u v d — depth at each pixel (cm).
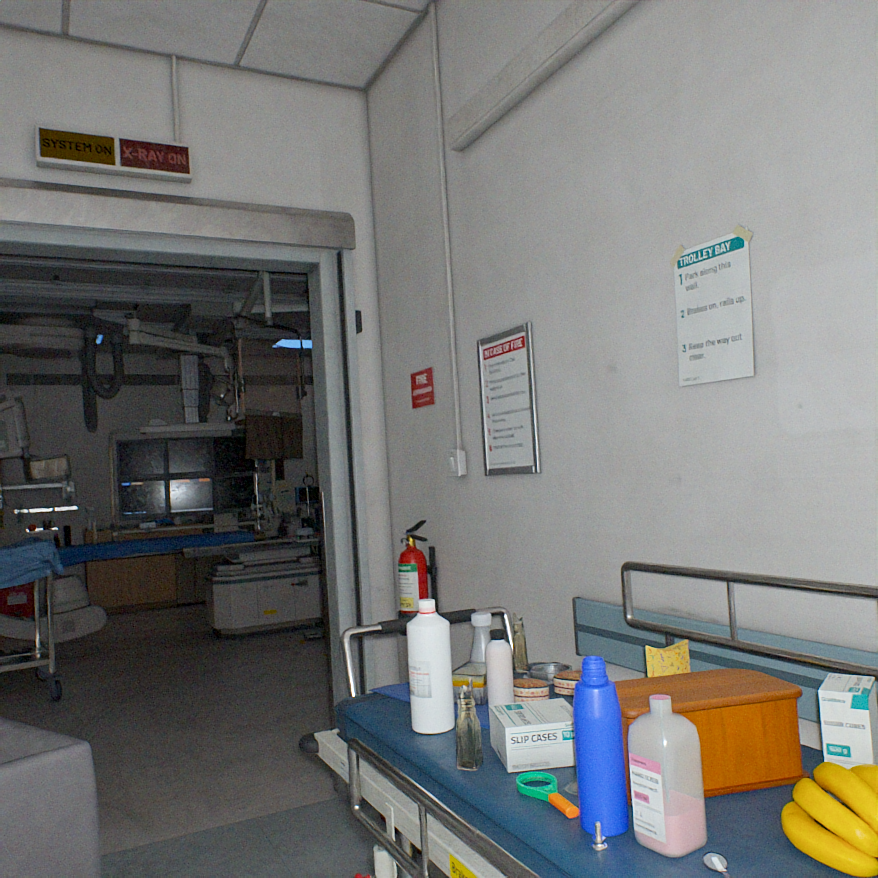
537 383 231.3
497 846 104.0
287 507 838.0
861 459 141.1
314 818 304.2
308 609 697.2
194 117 308.3
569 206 214.8
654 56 184.1
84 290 618.9
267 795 329.7
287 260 320.0
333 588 323.9
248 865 270.0
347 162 335.0
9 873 161.4
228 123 313.9
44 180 283.8
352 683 185.1
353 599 323.9
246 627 676.7
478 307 260.6
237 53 305.8
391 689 180.9
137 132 298.7
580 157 209.8
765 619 161.1
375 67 321.7
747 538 164.4
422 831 123.7
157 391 938.0
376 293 336.9
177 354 775.0
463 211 267.5
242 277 583.1
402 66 306.9
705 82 170.6
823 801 95.4
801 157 150.1
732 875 92.8
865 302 139.5
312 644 634.6
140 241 295.4
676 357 180.8
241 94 317.0
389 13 285.5
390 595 331.0
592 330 207.6
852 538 143.2
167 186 302.1
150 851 285.3
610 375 201.7
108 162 287.0
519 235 237.3
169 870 270.1
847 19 141.1
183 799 331.2
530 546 237.6
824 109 145.5
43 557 508.5
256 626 680.4
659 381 185.9
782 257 154.5
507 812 113.8
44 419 884.2
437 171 283.6
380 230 331.8
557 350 221.9
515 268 239.8
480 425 262.1
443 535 289.2
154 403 935.7
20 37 283.5
